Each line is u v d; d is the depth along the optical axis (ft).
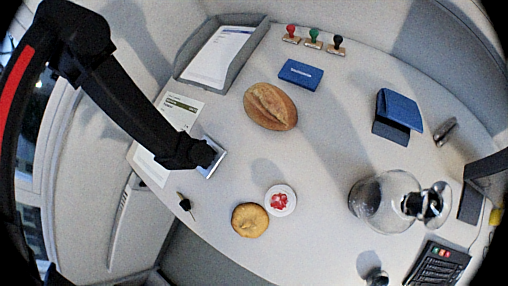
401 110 0.820
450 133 0.705
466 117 0.660
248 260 0.995
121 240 1.765
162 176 1.429
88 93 0.442
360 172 0.997
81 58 0.309
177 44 1.951
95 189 1.486
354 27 1.221
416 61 0.994
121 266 1.761
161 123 0.766
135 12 1.190
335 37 1.187
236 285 2.790
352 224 0.893
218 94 1.556
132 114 0.583
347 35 1.369
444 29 0.446
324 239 0.916
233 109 1.450
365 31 1.177
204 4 1.861
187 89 1.711
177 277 3.138
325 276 0.800
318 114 1.226
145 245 2.355
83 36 0.270
